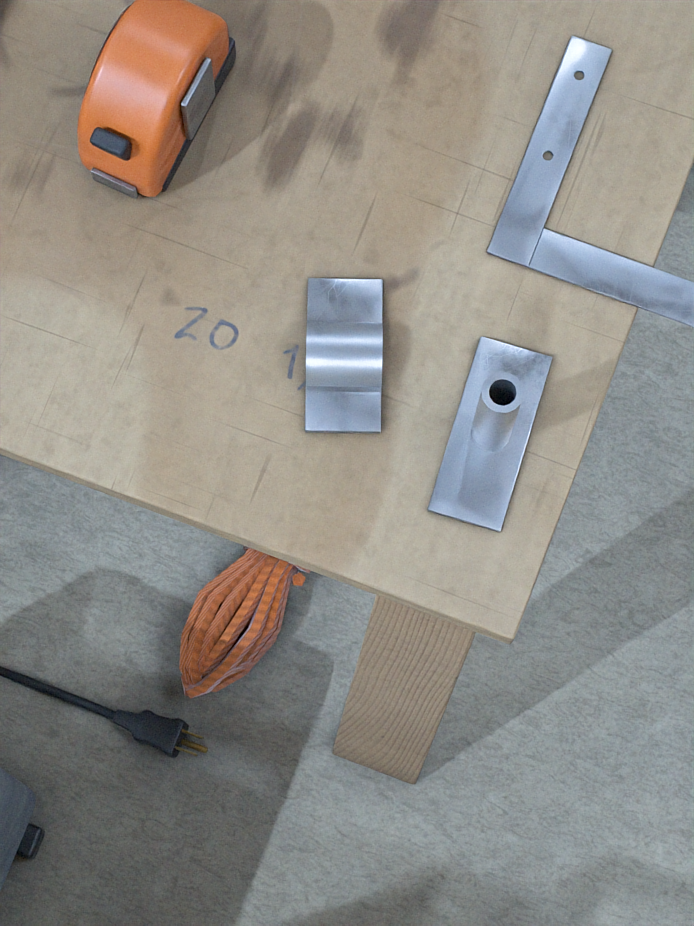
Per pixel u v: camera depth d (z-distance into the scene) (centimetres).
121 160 103.7
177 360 105.4
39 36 108.5
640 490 180.8
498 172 107.2
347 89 108.0
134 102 101.5
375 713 166.1
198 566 179.5
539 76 108.2
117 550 179.7
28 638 178.3
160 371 105.3
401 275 106.2
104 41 101.7
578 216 106.8
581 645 178.4
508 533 103.9
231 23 108.7
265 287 106.1
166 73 101.1
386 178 107.2
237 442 104.7
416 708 162.4
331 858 175.1
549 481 104.3
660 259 184.5
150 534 180.0
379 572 103.5
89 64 108.2
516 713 177.3
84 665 177.9
